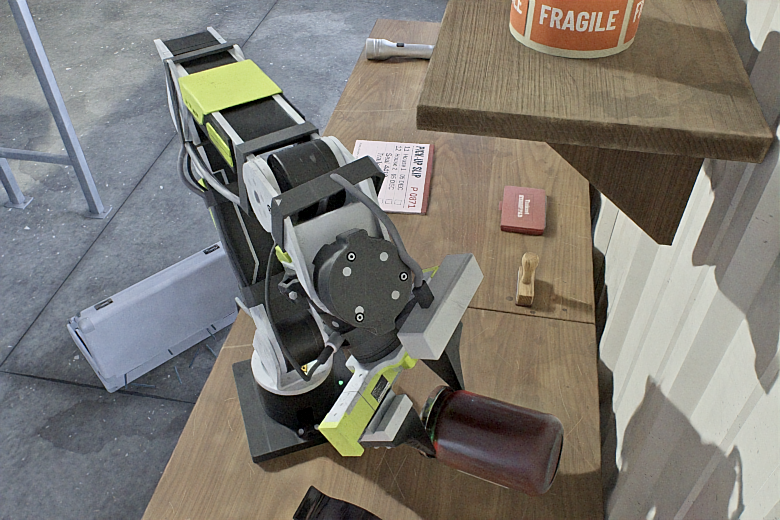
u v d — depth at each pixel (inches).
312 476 30.12
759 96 19.63
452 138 49.92
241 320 36.92
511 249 41.01
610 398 34.81
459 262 19.90
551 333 36.13
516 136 17.22
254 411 31.92
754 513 16.24
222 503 29.20
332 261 17.41
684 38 19.79
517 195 44.03
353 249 17.46
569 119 16.63
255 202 20.07
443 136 50.12
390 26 63.95
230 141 20.72
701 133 16.21
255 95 22.58
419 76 56.81
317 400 30.75
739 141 16.16
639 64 18.62
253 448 30.48
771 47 19.17
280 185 19.94
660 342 26.83
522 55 19.04
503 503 29.14
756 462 16.81
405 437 20.88
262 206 19.48
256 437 30.89
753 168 19.39
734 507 17.78
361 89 55.26
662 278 27.19
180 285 70.55
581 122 16.60
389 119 51.88
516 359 34.87
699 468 20.33
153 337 72.52
